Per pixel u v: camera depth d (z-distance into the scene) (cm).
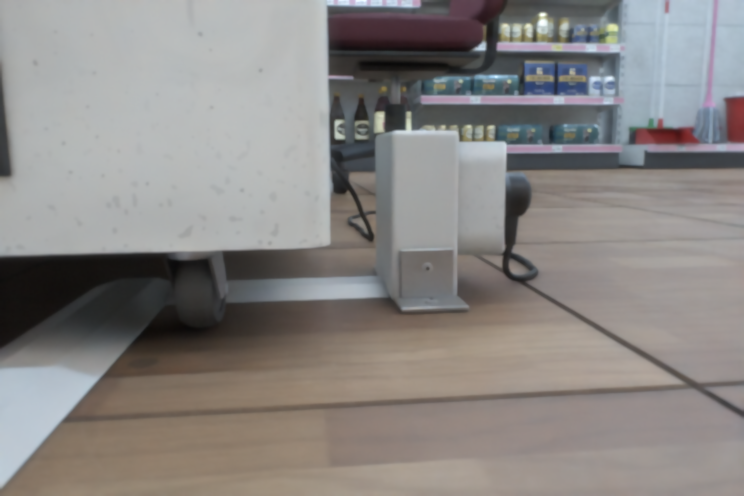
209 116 27.7
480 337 37.1
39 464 22.3
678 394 28.3
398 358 33.5
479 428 24.9
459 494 20.2
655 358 33.3
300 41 27.8
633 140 376.9
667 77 380.3
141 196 27.9
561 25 356.0
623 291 48.9
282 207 28.7
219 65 27.5
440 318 41.4
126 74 27.1
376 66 173.1
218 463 22.3
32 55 26.5
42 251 27.8
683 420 25.6
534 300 46.2
